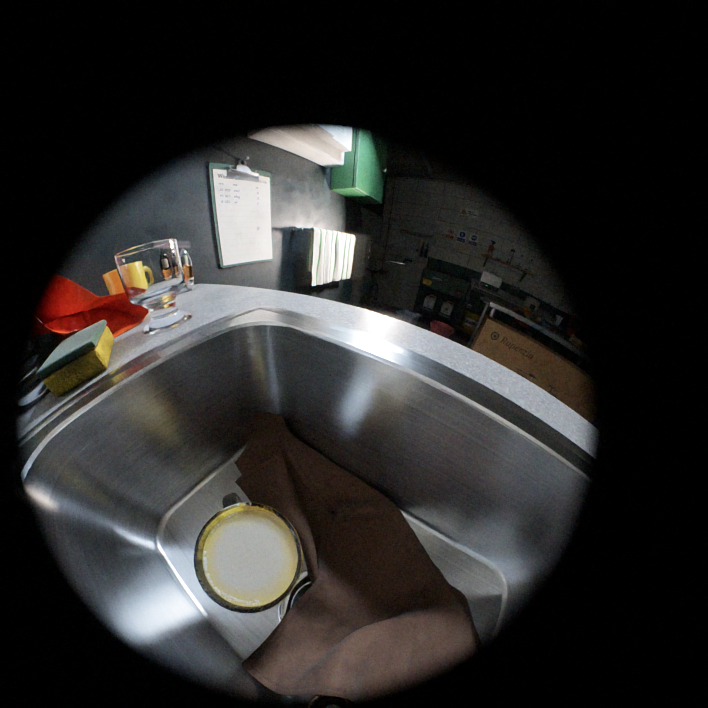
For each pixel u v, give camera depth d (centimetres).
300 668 10.3
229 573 11.1
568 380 81.9
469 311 263.7
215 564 11.4
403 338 18.4
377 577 17.0
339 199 63.2
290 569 11.6
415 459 17.5
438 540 19.4
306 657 11.4
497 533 14.1
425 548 18.9
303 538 16.9
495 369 15.9
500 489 12.4
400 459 18.7
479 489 13.9
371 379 16.3
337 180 51.9
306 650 11.9
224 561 11.6
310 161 42.2
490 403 11.5
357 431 20.7
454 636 9.1
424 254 251.2
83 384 12.9
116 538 12.5
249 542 12.8
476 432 12.2
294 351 20.4
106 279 21.6
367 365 15.8
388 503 21.0
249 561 11.8
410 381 14.1
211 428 22.7
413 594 15.0
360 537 20.2
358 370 16.7
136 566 12.1
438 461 15.8
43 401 11.2
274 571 11.4
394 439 18.0
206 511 21.9
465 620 10.1
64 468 9.5
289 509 19.3
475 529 16.0
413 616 11.6
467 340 264.8
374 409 17.8
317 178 49.2
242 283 57.9
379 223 254.9
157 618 8.9
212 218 37.4
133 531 15.3
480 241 183.9
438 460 15.7
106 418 12.2
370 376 16.2
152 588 11.5
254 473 24.4
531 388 14.1
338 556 18.7
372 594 15.7
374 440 19.8
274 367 23.3
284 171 40.1
